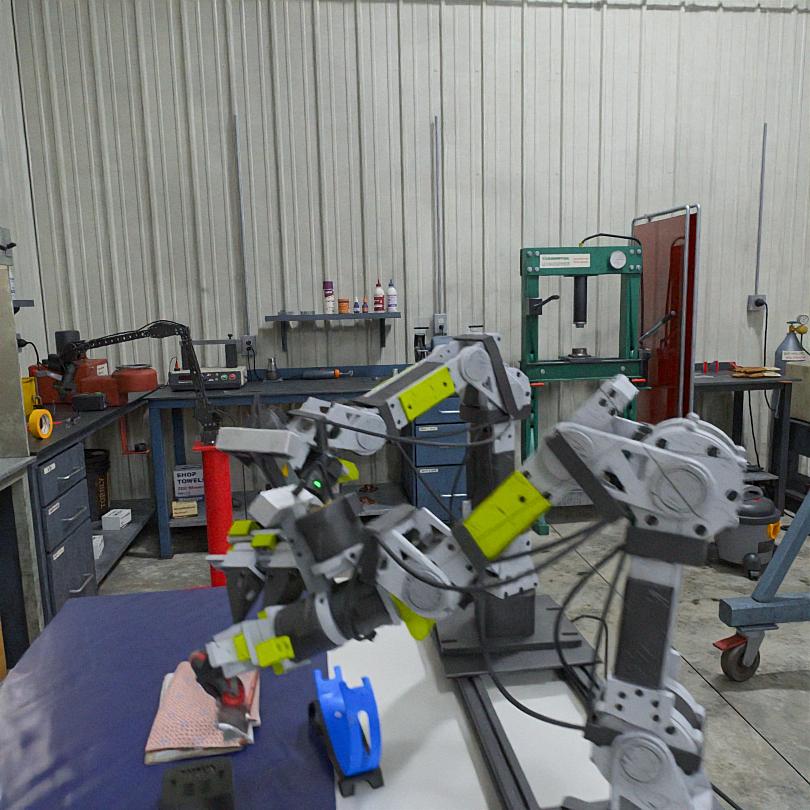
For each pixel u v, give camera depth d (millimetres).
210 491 3106
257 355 4377
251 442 744
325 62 4163
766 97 4517
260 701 971
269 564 766
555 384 4641
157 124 4103
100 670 1064
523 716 924
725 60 4448
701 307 4682
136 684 1022
